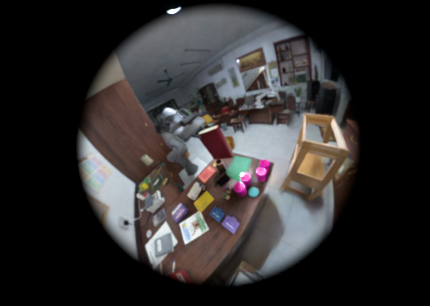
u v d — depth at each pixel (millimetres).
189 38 1328
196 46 1794
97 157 535
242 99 3565
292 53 1545
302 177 622
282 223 654
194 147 2906
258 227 732
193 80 4692
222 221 415
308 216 562
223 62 2965
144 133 1048
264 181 522
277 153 1461
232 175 663
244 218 390
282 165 1234
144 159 955
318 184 505
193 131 435
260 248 544
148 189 872
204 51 2215
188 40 1391
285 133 1772
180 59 2181
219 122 3088
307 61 1394
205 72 3823
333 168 351
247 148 1906
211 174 752
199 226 421
